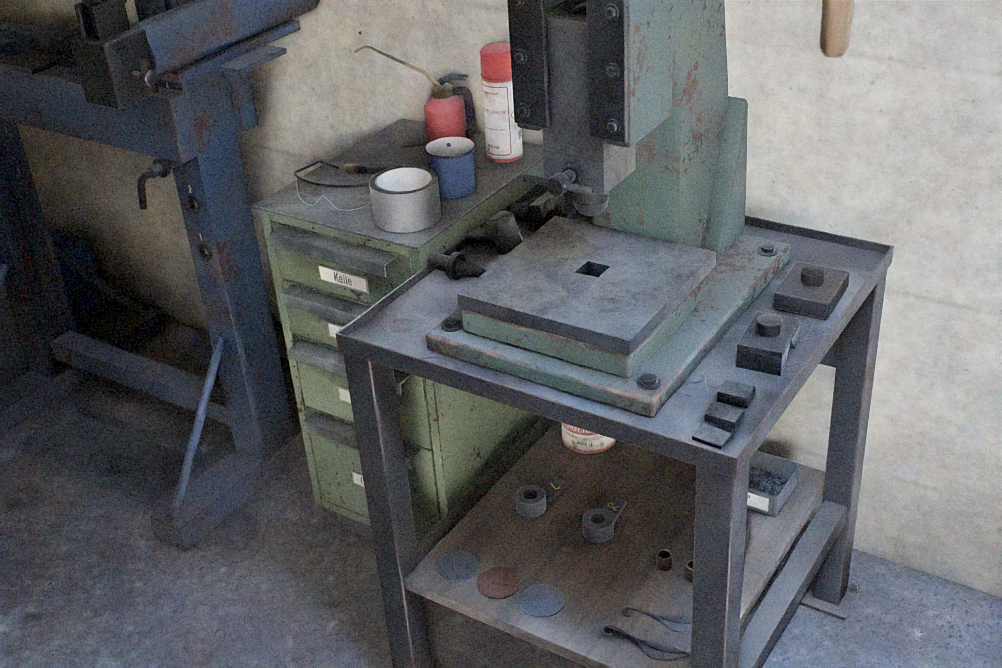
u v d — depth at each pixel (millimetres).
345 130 2484
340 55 2391
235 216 2287
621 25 1381
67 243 3094
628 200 1708
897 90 1810
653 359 1562
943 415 2038
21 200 2728
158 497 2547
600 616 1818
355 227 1959
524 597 1860
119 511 2516
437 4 2200
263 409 2498
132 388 2910
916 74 1782
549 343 1565
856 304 1701
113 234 3128
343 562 2340
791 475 2001
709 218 1769
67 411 2797
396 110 2380
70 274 3113
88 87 1859
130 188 2989
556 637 1788
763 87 1927
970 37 1715
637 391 1503
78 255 3123
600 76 1429
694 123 1645
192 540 2403
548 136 1525
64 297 2835
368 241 1956
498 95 2074
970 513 2104
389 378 1742
